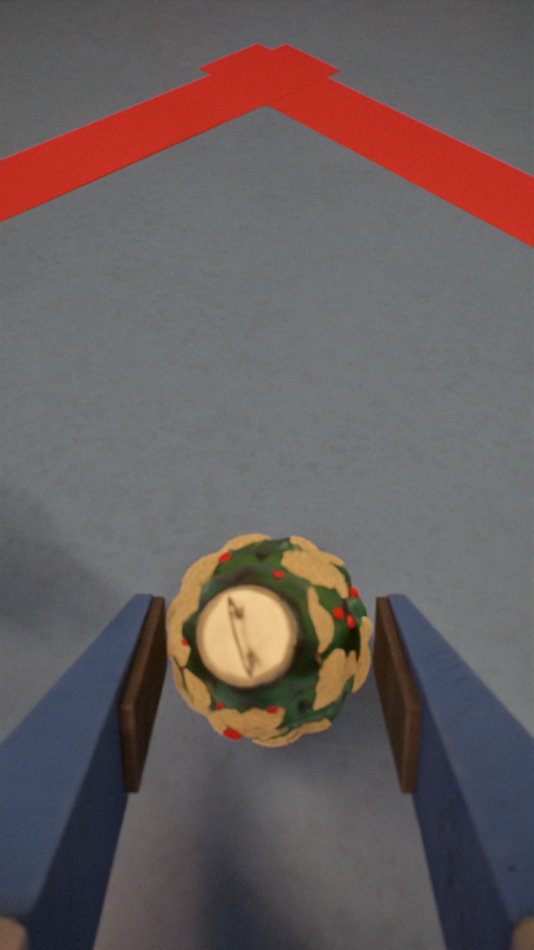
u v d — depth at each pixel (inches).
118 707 3.97
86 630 7.44
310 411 9.20
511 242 11.25
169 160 12.66
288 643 3.56
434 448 8.84
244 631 3.58
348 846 6.25
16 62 14.86
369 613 7.54
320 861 6.18
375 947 5.81
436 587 7.72
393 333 10.04
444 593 7.67
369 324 10.15
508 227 11.46
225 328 10.11
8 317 10.26
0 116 13.57
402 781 4.12
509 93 14.02
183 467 8.68
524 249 11.14
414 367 9.65
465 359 9.74
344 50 15.12
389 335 10.02
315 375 9.57
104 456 8.78
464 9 16.30
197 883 6.08
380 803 6.45
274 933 5.87
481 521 8.21
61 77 14.47
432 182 12.22
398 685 4.24
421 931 5.88
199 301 10.45
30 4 16.54
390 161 12.60
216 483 8.53
